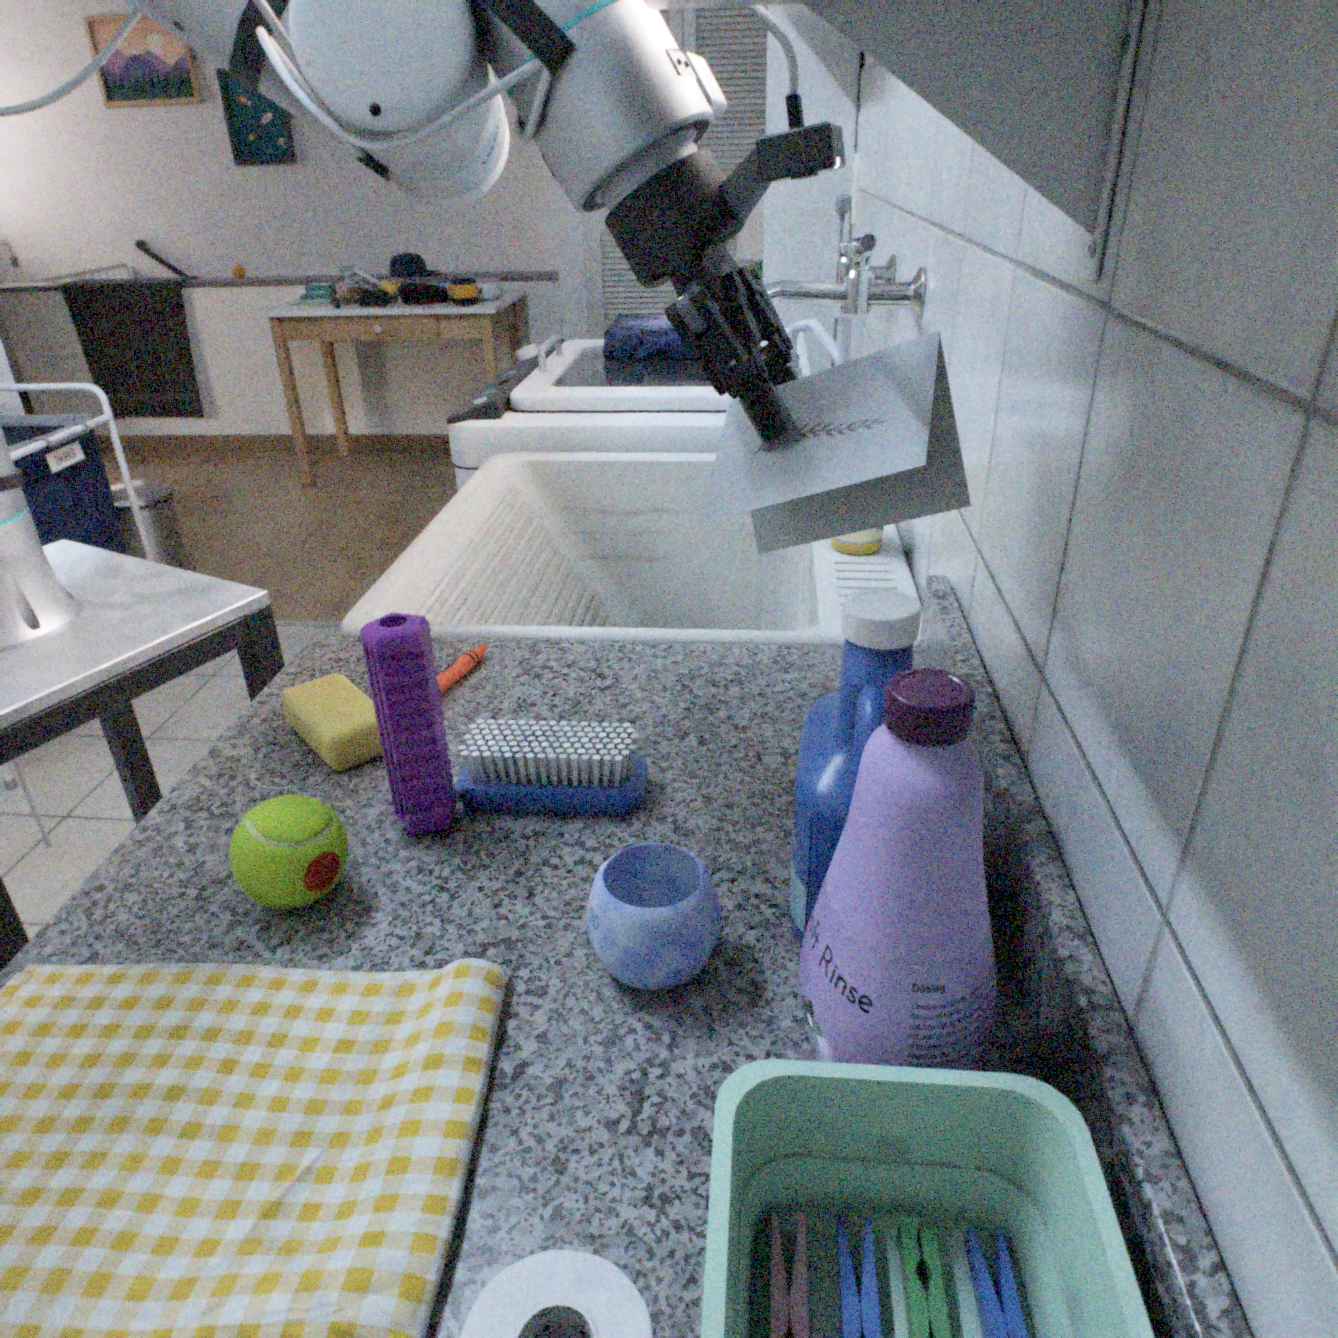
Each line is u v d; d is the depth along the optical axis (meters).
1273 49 0.310
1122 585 0.434
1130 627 0.424
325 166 5.196
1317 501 0.281
